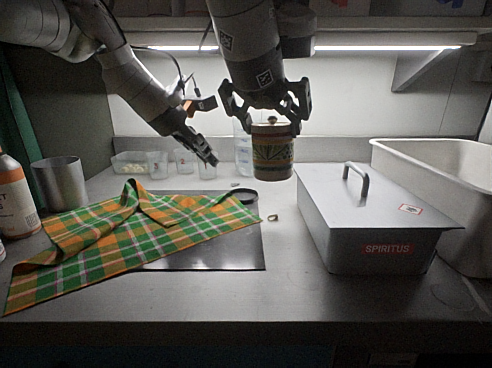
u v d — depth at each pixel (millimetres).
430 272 359
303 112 369
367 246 328
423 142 586
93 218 498
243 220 490
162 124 486
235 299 314
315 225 404
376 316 291
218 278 349
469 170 565
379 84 797
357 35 550
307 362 318
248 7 258
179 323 286
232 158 866
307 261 382
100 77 790
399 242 326
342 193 403
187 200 561
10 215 418
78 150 876
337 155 863
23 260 385
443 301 311
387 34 550
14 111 784
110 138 861
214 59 770
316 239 403
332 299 314
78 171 535
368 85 798
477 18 517
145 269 363
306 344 299
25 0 269
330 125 843
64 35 333
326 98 812
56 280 343
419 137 840
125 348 308
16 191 415
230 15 264
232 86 384
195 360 316
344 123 841
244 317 290
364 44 559
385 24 521
